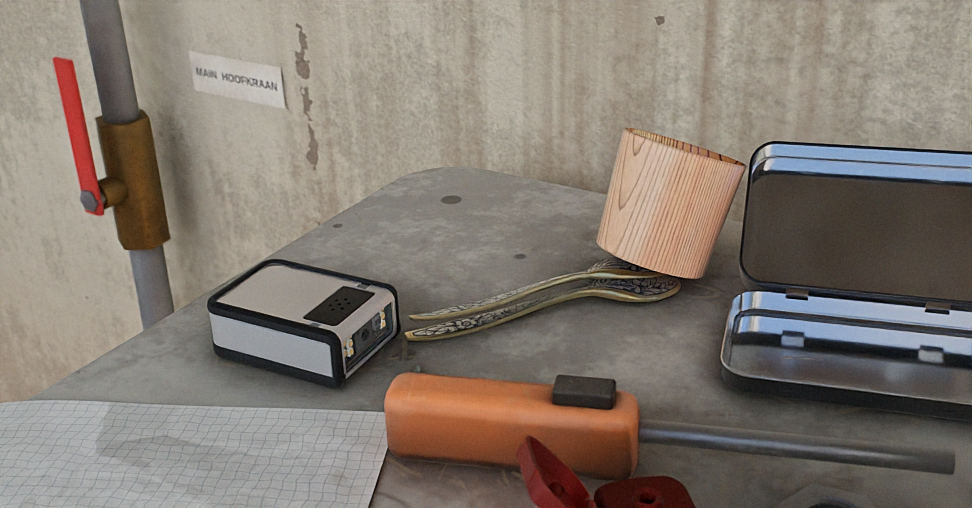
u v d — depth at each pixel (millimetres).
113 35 848
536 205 641
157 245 918
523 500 414
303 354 481
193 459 440
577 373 487
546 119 729
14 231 1099
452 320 530
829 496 384
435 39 751
